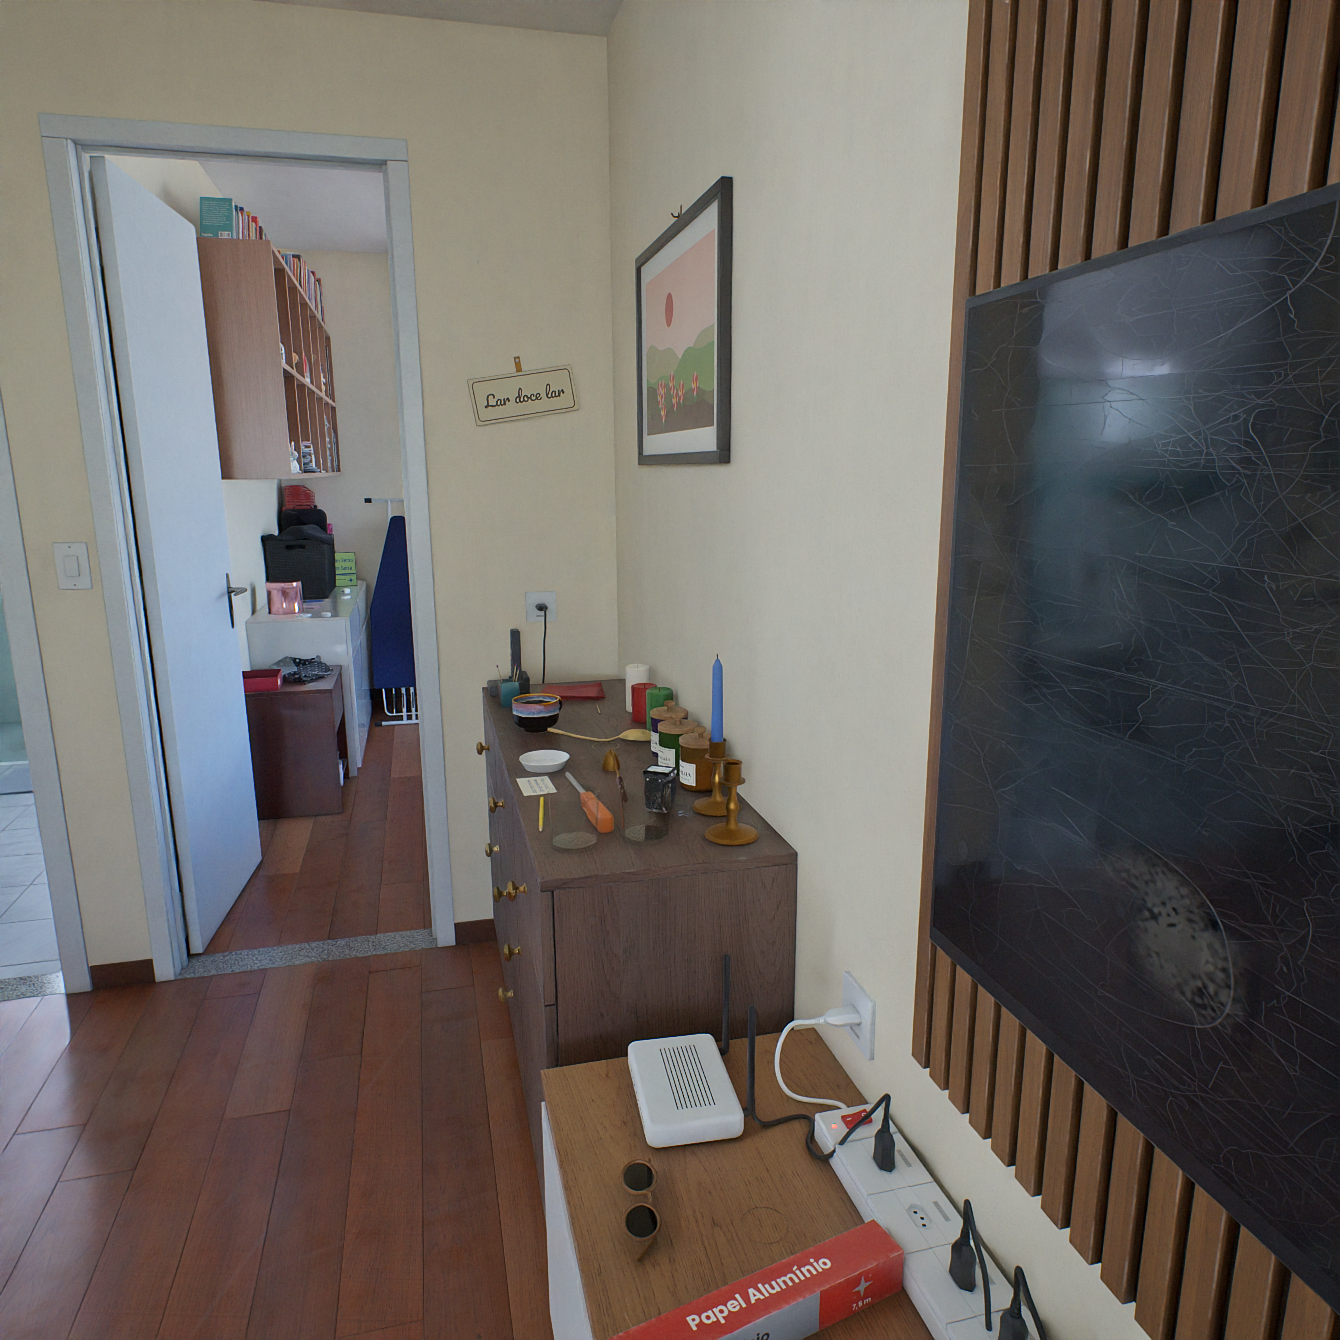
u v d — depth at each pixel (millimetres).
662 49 1946
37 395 2297
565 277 2536
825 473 1295
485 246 2472
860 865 1262
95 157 2331
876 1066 1252
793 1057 1379
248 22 2245
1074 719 665
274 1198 1861
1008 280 832
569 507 2665
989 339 736
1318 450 473
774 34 1375
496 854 2409
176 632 2691
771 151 1412
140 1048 2348
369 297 5428
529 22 2357
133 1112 2114
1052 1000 709
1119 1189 763
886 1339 933
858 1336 936
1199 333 540
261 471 3349
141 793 2535
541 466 2623
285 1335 1566
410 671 5353
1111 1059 649
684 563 2021
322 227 4819
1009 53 816
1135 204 683
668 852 1479
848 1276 947
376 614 5406
